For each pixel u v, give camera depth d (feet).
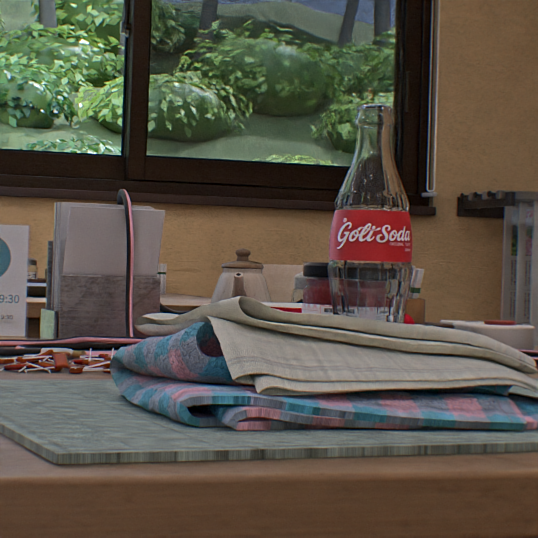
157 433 1.864
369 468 1.694
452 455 1.834
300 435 1.893
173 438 1.818
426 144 11.041
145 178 10.410
